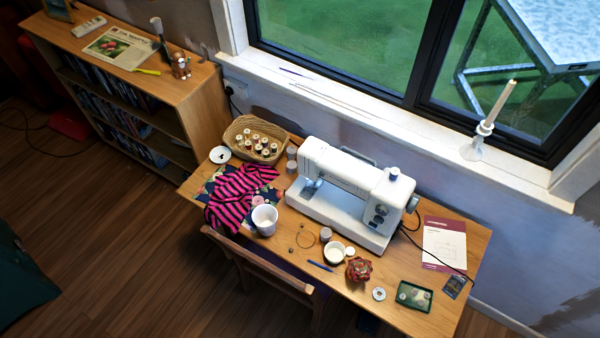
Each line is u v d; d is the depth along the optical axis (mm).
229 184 1466
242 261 1659
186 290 2001
